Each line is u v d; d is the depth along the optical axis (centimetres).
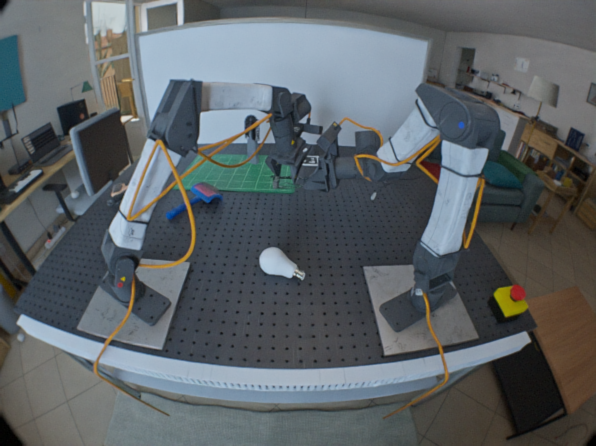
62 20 121.9
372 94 107.1
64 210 114.4
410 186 93.5
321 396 78.6
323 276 56.8
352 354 41.7
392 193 88.2
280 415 87.9
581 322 70.5
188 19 389.4
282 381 37.4
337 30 89.7
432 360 40.1
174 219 69.9
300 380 37.7
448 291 51.1
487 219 185.9
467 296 52.0
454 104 30.0
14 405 48.1
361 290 53.9
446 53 608.1
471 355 40.0
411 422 83.8
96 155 113.5
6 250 107.4
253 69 98.9
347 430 83.1
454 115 30.5
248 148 97.4
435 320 46.2
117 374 73.3
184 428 77.2
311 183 69.0
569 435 50.5
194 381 38.5
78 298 43.6
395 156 47.8
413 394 95.4
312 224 71.8
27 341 83.9
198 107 38.3
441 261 40.3
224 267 57.1
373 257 62.3
